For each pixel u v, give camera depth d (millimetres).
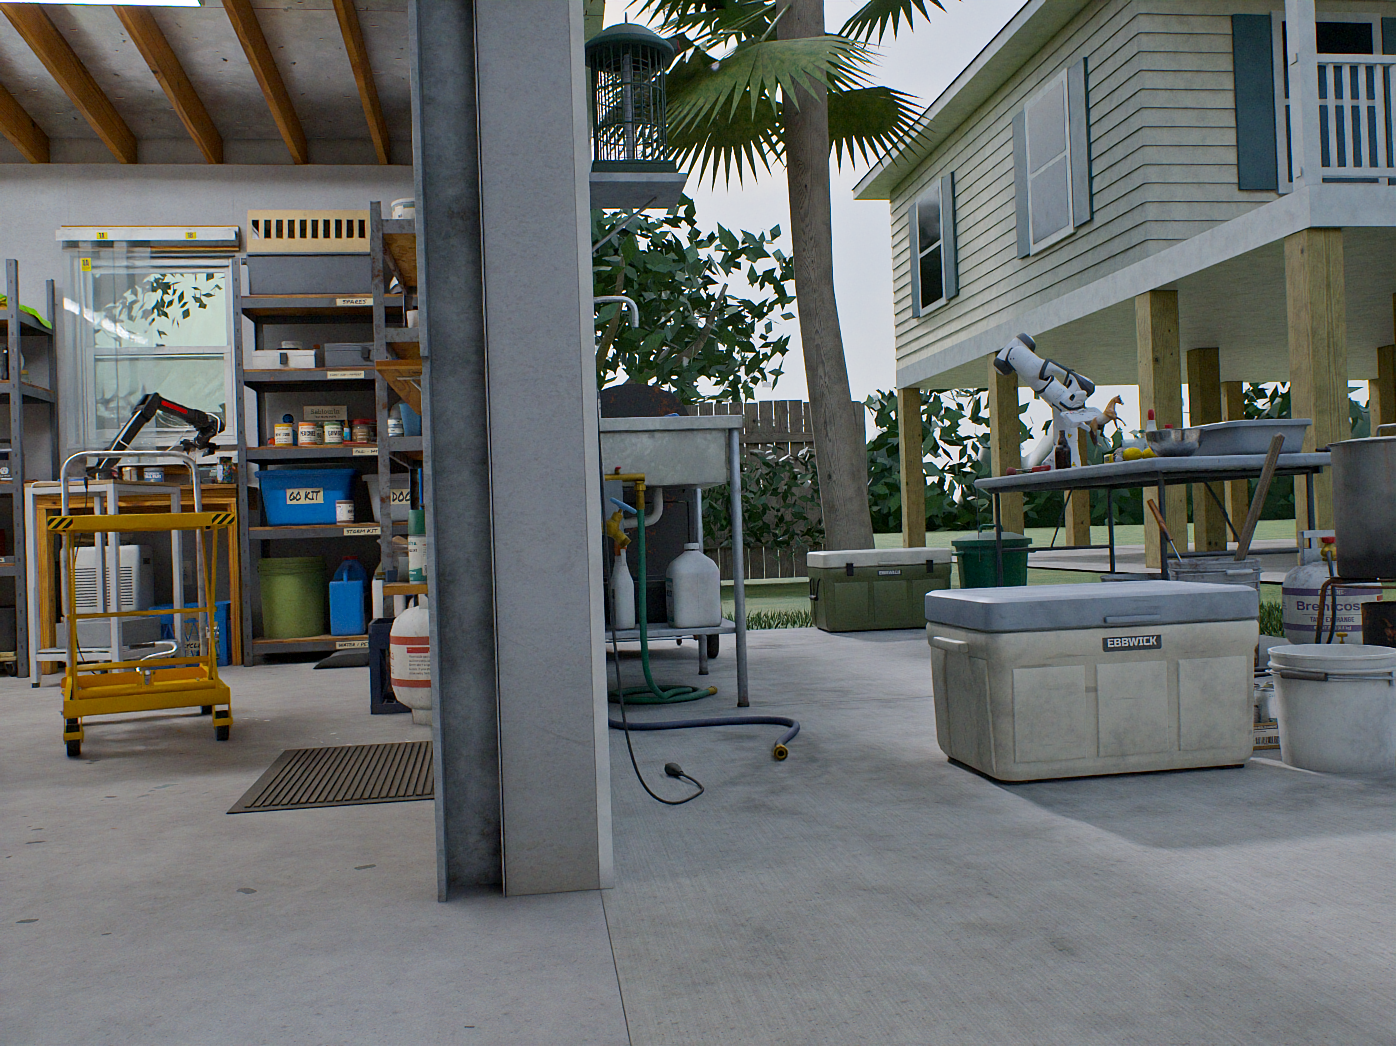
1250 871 1857
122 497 5558
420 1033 1361
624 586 3796
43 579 5506
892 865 1959
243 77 5599
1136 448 4815
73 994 1519
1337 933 1574
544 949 1621
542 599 1880
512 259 1883
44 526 5511
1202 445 4835
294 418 6081
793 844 2110
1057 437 5808
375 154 6292
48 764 3174
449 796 1930
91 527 3277
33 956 1668
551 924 1724
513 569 1875
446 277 1942
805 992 1440
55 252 5943
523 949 1624
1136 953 1528
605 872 1886
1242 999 1373
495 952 1617
